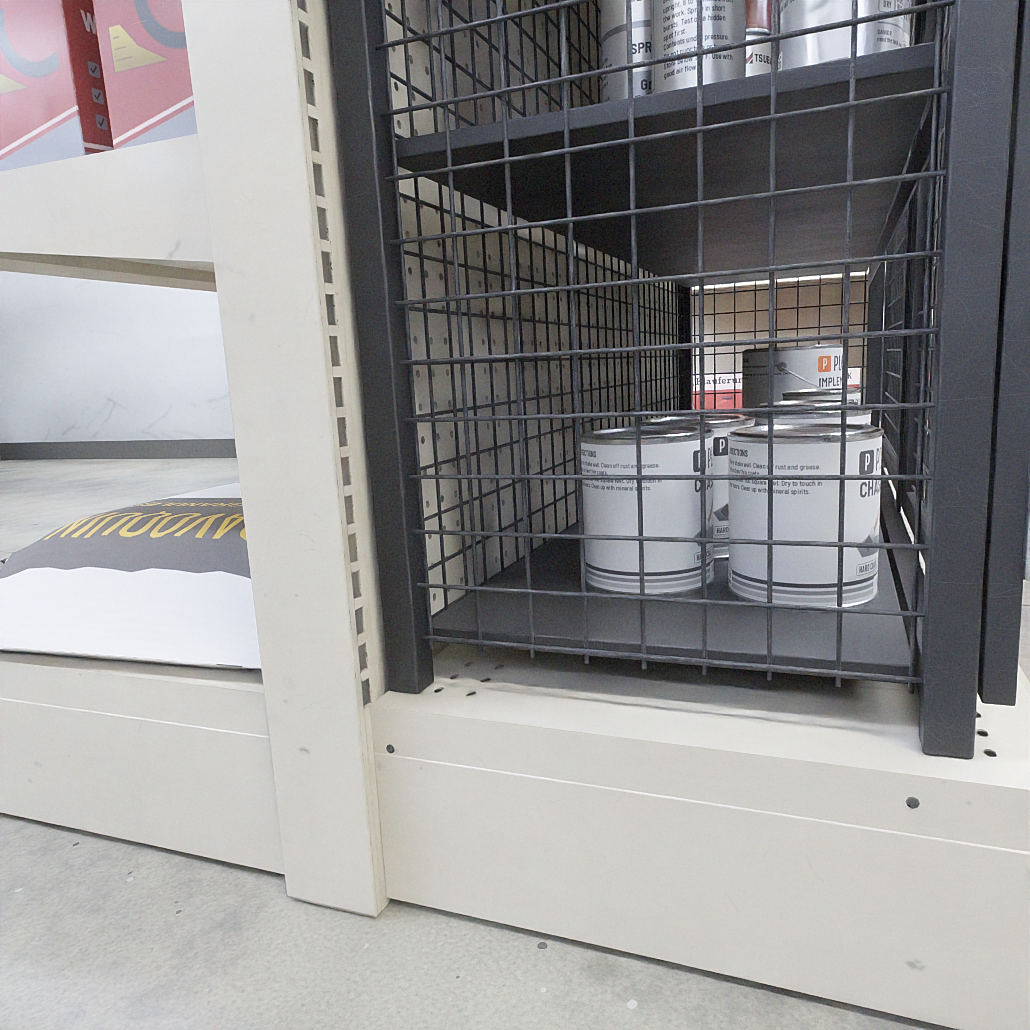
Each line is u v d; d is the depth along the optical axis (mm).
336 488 501
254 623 623
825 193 703
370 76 486
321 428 496
